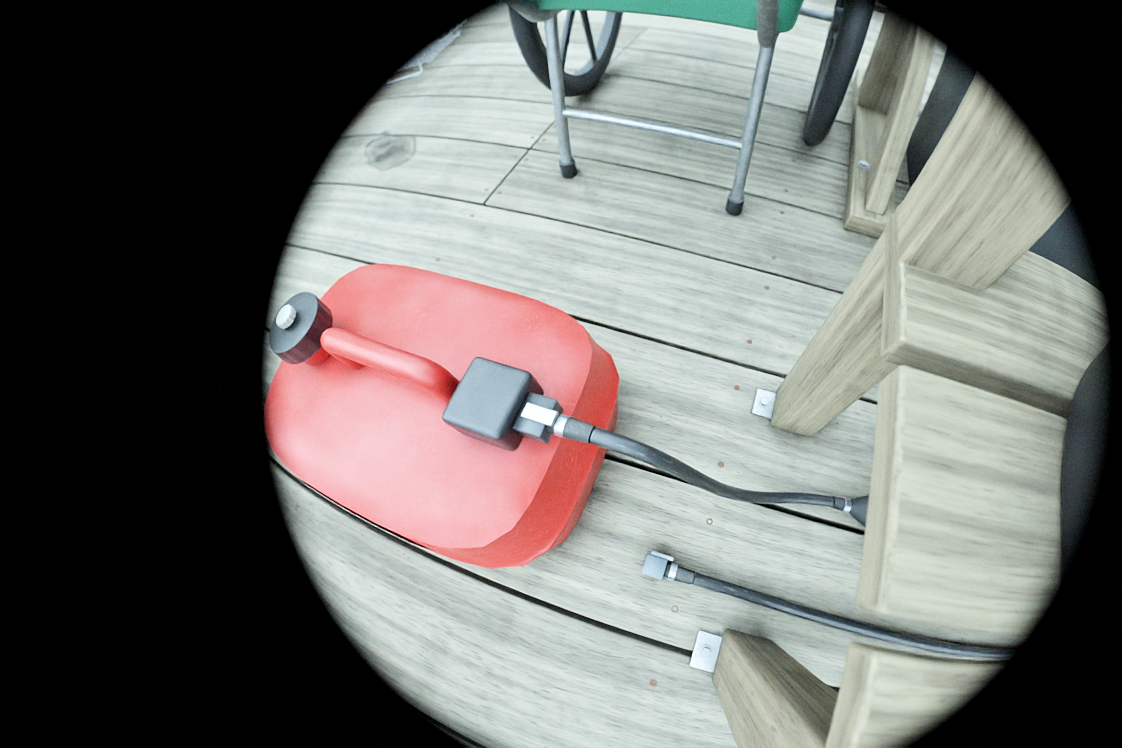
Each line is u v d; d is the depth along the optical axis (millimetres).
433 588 402
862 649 140
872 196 644
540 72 655
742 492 410
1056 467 166
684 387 530
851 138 810
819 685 245
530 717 353
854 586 430
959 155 167
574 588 415
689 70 925
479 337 338
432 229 637
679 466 305
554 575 420
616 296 591
